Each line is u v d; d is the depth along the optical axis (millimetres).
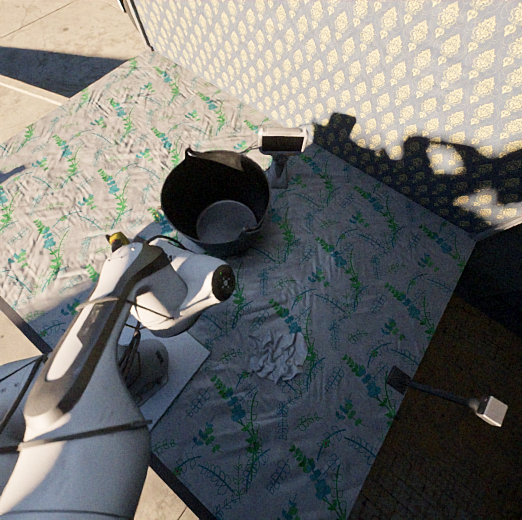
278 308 776
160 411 658
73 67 3155
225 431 655
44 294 769
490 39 500
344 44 671
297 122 992
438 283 822
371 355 735
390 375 706
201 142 1008
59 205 883
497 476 1275
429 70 600
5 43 3282
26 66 3135
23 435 334
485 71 540
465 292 1623
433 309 790
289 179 955
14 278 784
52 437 187
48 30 3408
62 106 1055
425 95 645
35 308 753
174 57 1154
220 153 722
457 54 547
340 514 602
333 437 658
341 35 659
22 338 1439
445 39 540
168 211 668
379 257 849
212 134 1025
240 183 815
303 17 682
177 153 984
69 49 3279
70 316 748
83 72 3128
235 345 733
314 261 836
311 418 672
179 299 374
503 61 512
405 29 569
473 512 1220
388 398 695
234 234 858
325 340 746
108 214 876
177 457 632
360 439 658
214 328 748
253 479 621
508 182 683
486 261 1360
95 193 905
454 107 626
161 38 1108
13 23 3440
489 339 1521
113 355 243
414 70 618
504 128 597
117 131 1015
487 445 1321
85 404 204
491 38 498
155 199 904
